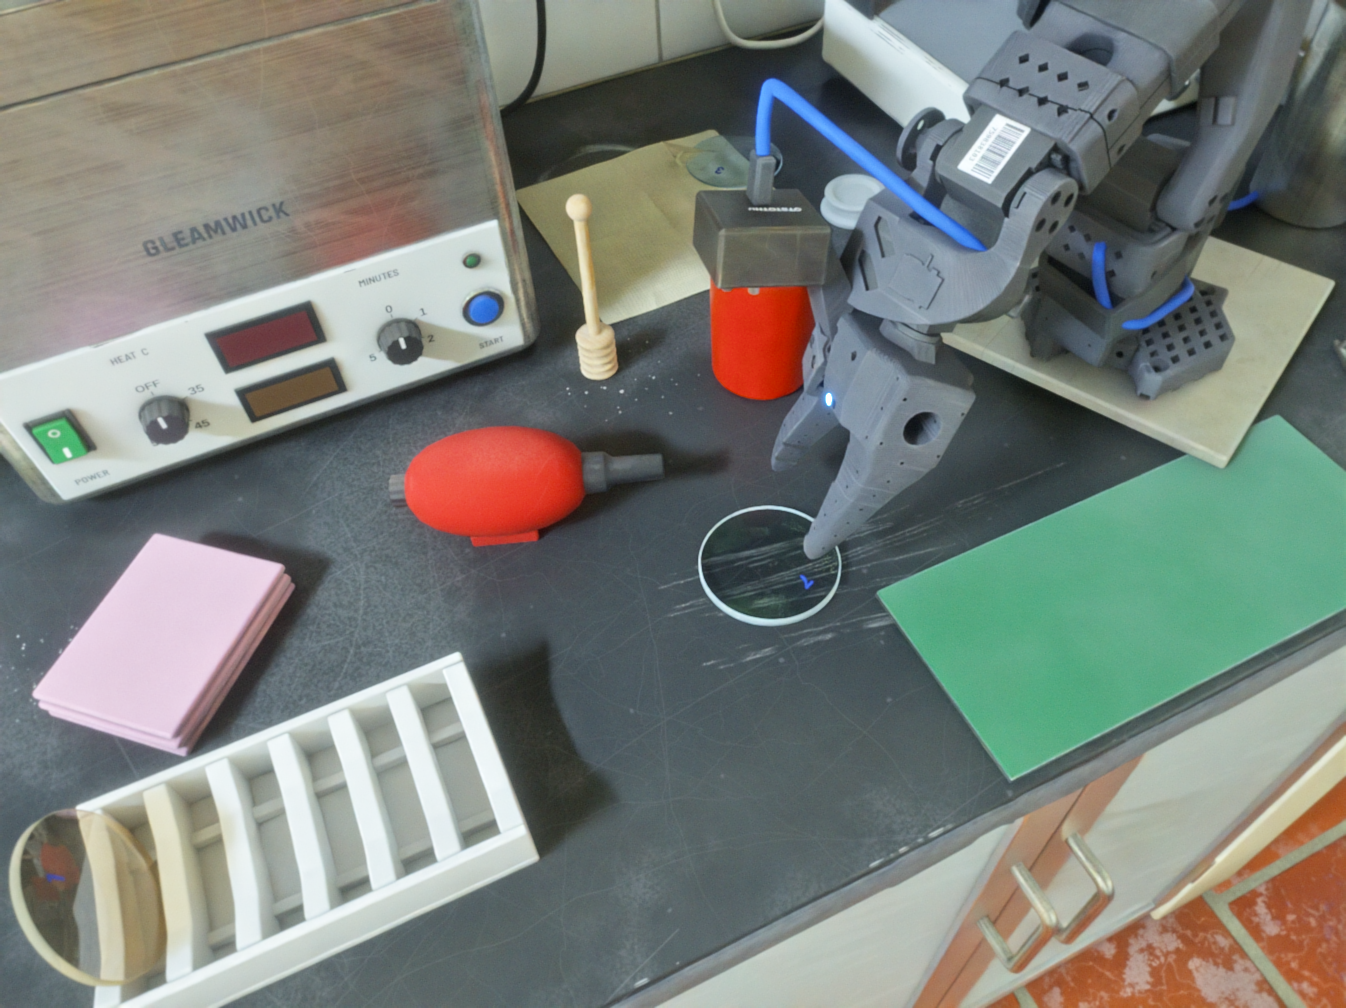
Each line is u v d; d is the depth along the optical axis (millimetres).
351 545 486
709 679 430
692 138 697
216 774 383
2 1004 359
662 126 712
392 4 396
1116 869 791
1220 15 333
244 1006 355
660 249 618
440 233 476
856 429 376
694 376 549
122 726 414
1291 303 545
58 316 424
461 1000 354
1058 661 423
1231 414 495
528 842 367
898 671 428
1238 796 801
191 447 498
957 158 348
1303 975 1119
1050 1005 1114
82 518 505
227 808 379
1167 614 435
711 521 485
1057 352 523
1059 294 464
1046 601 442
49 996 360
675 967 358
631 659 438
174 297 441
